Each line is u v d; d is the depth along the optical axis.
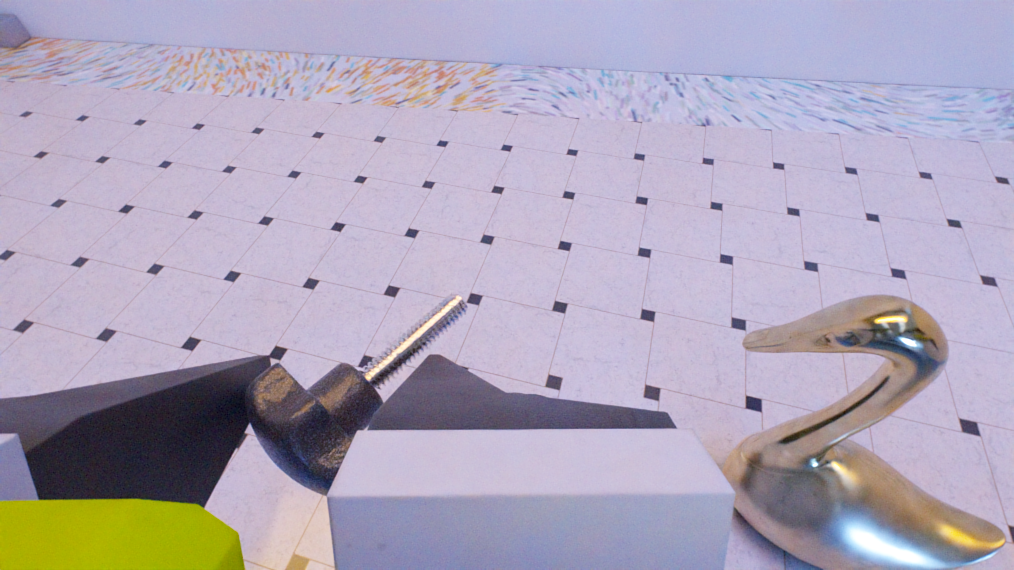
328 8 0.562
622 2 0.520
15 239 0.411
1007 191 0.435
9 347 0.347
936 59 0.525
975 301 0.363
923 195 0.433
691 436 0.057
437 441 0.056
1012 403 0.314
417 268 0.388
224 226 0.418
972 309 0.358
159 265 0.392
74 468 0.065
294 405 0.095
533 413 0.066
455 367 0.102
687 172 0.455
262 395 0.098
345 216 0.424
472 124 0.505
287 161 0.471
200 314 0.362
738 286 0.373
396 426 0.064
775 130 0.494
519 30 0.554
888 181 0.445
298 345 0.345
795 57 0.540
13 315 0.364
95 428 0.068
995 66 0.523
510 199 0.435
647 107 0.527
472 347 0.343
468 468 0.051
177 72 0.580
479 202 0.433
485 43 0.569
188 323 0.358
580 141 0.486
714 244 0.400
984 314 0.356
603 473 0.051
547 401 0.073
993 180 0.444
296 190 0.445
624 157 0.470
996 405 0.313
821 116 0.513
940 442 0.299
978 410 0.311
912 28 0.506
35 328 0.356
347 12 0.563
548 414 0.066
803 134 0.489
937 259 0.388
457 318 0.124
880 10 0.498
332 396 0.104
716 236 0.405
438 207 0.430
